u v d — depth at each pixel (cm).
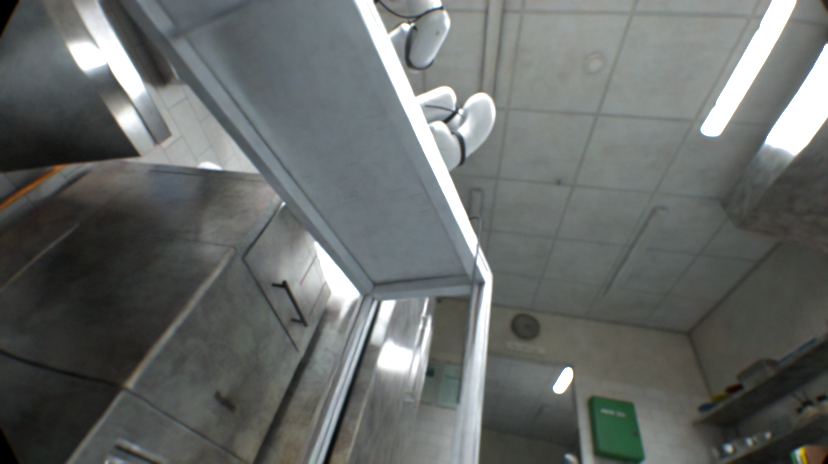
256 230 76.7
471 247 80.8
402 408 169.6
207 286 64.4
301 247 96.7
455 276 93.6
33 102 61.3
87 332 57.5
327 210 86.5
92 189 86.9
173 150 123.1
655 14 191.8
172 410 59.4
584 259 331.5
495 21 204.2
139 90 73.1
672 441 304.1
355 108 65.3
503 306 409.6
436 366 360.5
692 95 215.4
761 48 186.3
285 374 96.8
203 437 68.3
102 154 71.6
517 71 227.1
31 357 54.4
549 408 588.5
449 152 105.4
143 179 89.2
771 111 212.2
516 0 200.2
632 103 226.0
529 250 338.3
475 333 79.0
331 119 68.0
